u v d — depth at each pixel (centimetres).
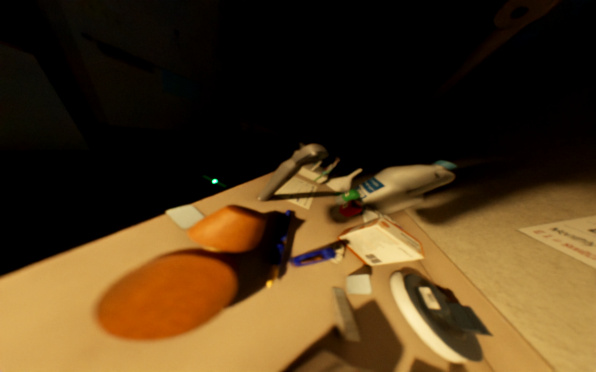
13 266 43.4
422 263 24.8
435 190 38.4
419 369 10.8
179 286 7.5
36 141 76.3
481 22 86.0
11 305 6.4
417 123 109.5
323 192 36.1
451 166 30.5
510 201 23.9
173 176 108.1
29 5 61.6
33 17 64.6
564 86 35.6
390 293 16.2
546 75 44.2
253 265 12.6
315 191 34.2
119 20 76.1
